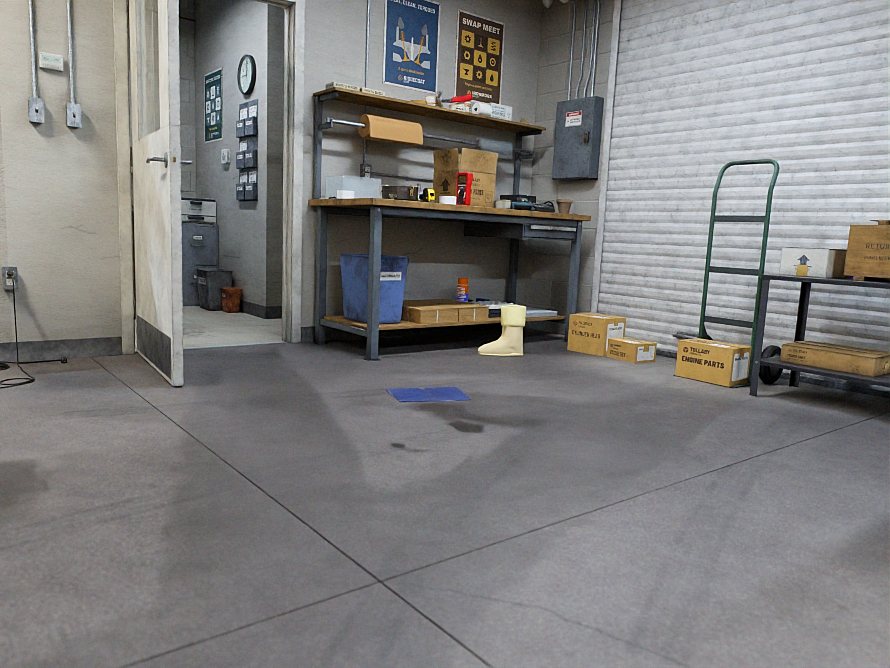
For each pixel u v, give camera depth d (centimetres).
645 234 453.3
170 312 295.0
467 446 234.3
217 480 192.7
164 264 301.0
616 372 381.0
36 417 245.3
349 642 119.6
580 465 219.8
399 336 477.7
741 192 399.5
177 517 167.2
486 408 287.6
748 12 393.4
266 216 525.9
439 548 157.1
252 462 208.7
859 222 351.3
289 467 205.8
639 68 452.4
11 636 116.9
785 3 377.0
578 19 493.5
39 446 214.4
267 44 507.2
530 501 187.7
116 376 315.6
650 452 237.0
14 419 241.7
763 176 390.0
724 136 406.8
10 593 130.2
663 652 120.9
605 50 476.4
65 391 284.0
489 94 499.8
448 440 240.2
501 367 380.3
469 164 413.7
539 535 166.4
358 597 134.4
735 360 352.8
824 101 363.0
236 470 202.0
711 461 230.1
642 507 187.1
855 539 172.4
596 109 476.3
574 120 488.5
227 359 367.6
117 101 347.8
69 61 332.1
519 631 125.3
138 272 356.8
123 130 351.4
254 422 251.5
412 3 448.4
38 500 173.5
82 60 336.8
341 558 150.1
